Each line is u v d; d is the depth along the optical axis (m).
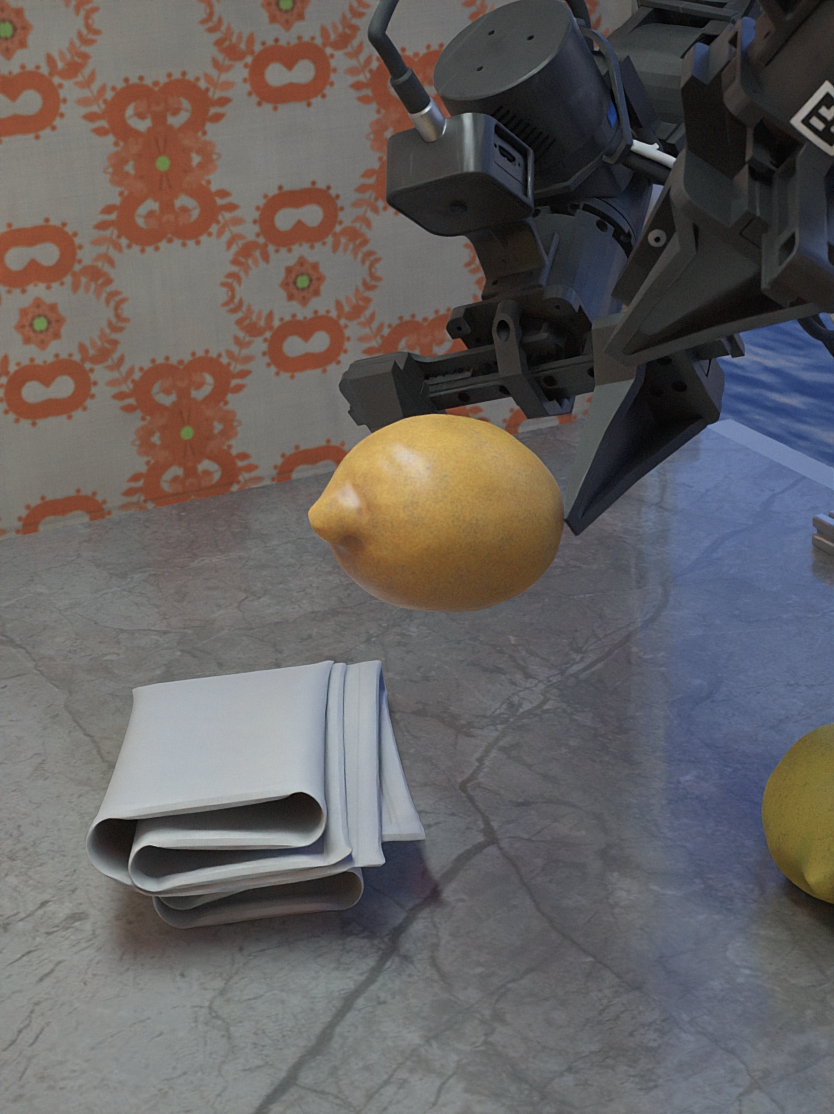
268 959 0.790
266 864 0.766
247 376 1.268
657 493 1.262
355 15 1.212
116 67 1.154
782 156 0.559
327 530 0.646
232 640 1.076
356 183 1.254
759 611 1.086
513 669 1.029
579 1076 0.713
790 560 1.152
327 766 0.850
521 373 0.730
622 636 1.062
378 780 0.844
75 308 1.196
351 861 0.771
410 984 0.770
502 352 0.733
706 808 0.889
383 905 0.824
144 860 0.788
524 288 0.737
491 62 0.743
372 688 0.941
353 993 0.766
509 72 0.732
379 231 1.274
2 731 0.985
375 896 0.830
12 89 1.131
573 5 0.781
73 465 1.233
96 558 1.194
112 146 1.171
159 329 1.227
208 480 1.282
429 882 0.839
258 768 0.804
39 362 1.198
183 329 1.235
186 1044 0.740
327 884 0.838
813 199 0.524
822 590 1.110
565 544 1.187
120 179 1.180
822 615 1.078
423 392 0.762
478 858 0.856
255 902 0.819
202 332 1.242
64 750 0.963
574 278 0.741
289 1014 0.755
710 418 0.719
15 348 1.188
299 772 0.785
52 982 0.780
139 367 1.230
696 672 1.018
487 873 0.844
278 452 1.298
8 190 1.151
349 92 1.229
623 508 1.239
